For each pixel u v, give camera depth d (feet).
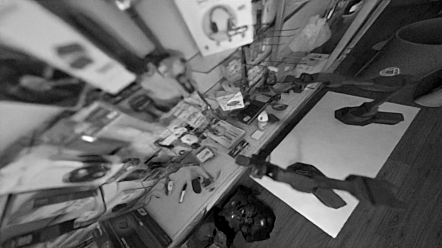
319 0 2.809
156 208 2.623
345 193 2.101
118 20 1.009
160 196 2.747
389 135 2.359
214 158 2.858
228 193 4.875
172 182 2.758
